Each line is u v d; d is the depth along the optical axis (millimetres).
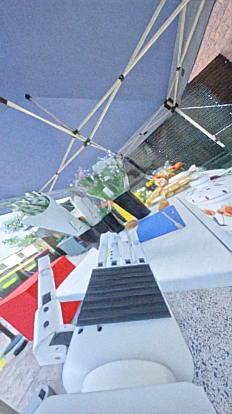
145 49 835
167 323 76
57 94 1323
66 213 566
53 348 72
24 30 769
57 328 82
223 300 631
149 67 1250
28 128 1389
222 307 608
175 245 351
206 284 228
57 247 5435
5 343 1606
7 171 1364
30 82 1126
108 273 123
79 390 57
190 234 355
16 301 1214
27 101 1291
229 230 255
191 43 1050
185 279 241
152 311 81
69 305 1304
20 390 864
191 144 2380
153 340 68
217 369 455
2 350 1493
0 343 1691
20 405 770
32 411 651
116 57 1055
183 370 58
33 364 1005
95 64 1071
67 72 1091
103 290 102
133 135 2379
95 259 677
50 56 937
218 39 1680
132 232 215
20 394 836
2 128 1178
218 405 394
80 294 441
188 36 1018
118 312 83
